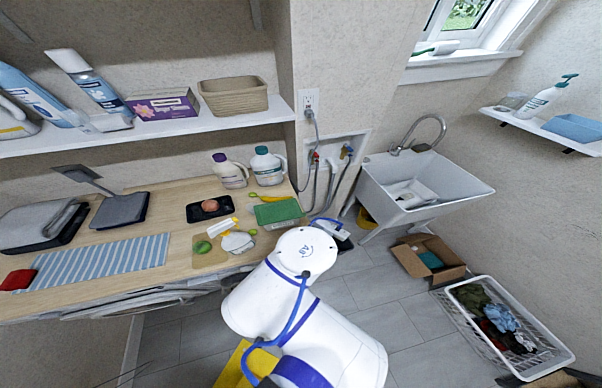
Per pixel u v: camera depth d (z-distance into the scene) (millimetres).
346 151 865
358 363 219
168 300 900
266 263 301
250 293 276
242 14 497
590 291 822
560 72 709
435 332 1184
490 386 1017
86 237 761
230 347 1156
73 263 683
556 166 797
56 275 654
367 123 719
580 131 648
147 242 736
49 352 786
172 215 830
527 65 781
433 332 1184
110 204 845
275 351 1138
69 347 853
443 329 1194
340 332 244
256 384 191
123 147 758
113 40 483
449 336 1169
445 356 1105
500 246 1108
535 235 938
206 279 767
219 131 798
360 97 607
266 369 1075
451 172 1140
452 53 757
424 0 420
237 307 270
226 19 498
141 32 482
